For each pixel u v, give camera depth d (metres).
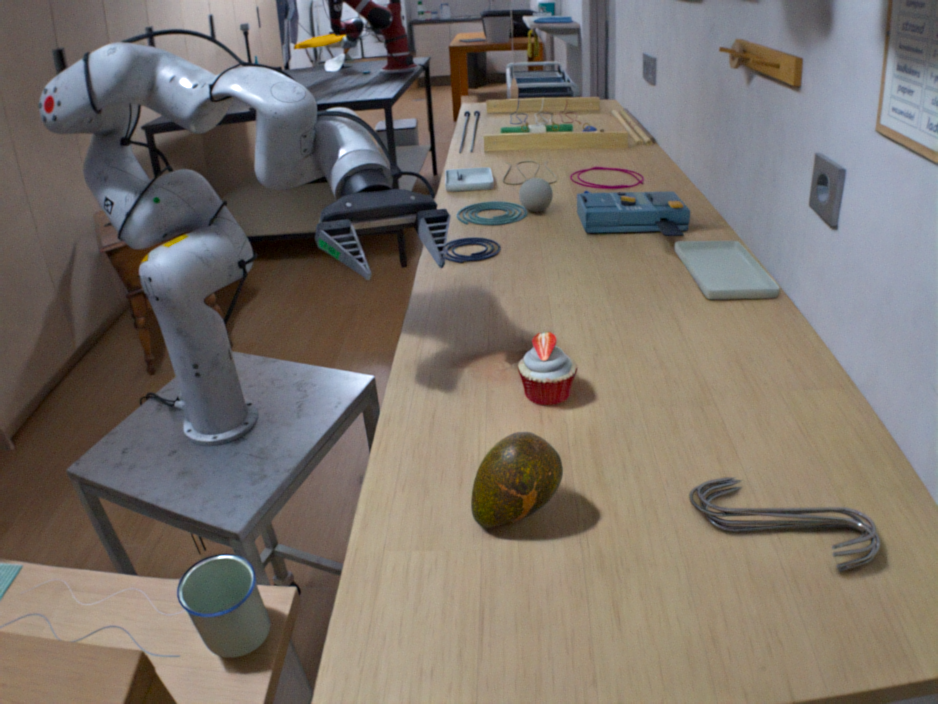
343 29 3.488
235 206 3.812
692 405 0.766
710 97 1.318
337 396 1.111
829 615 0.497
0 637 0.509
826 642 0.475
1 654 0.492
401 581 0.572
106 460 0.989
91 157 0.889
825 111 0.808
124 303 3.222
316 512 1.930
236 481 0.937
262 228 3.423
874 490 0.615
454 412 0.784
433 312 1.003
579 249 1.181
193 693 0.629
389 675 0.490
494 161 1.723
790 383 0.789
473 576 0.573
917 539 0.551
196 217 0.957
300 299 3.175
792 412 0.739
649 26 1.806
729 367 0.829
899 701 0.451
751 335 0.894
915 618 0.477
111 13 2.813
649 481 0.661
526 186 1.324
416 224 0.799
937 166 0.567
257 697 0.627
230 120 3.050
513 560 0.586
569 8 3.841
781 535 0.581
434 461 0.710
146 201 0.891
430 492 0.669
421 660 0.501
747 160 1.138
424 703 0.467
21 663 0.486
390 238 3.789
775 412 0.742
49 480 2.087
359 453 2.157
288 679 0.757
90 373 2.702
